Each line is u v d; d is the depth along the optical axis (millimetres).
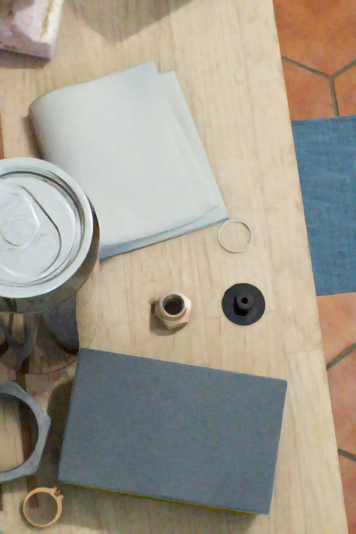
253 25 666
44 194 455
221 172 640
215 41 662
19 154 639
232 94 653
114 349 610
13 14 625
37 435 581
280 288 622
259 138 646
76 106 623
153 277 622
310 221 1529
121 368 571
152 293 619
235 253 627
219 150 643
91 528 584
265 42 663
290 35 1606
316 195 1540
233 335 614
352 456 1448
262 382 572
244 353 612
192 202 626
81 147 617
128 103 636
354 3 1624
